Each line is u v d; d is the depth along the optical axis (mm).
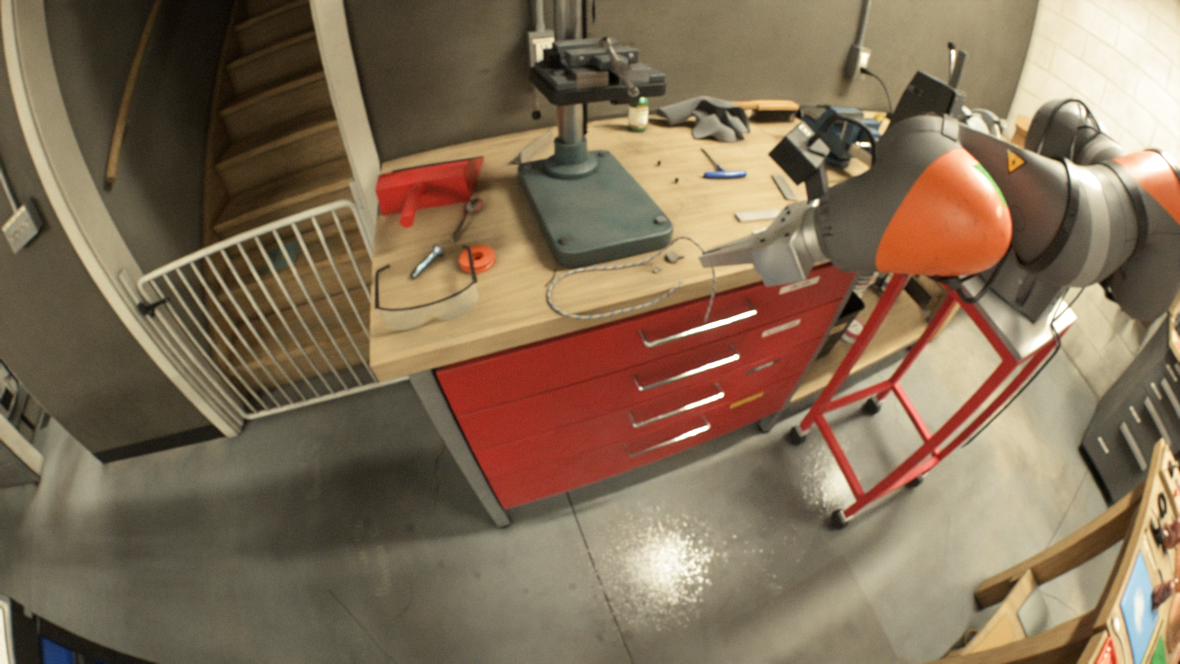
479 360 653
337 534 1159
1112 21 592
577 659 951
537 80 565
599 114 1078
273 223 959
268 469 1286
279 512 1178
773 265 445
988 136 289
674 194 822
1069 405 1359
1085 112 355
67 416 865
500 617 1031
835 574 1070
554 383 754
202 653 734
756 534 1195
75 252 617
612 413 901
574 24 607
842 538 1152
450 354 576
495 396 722
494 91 941
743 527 1214
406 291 635
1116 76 755
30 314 566
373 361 542
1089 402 1342
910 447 1353
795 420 1475
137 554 893
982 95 1476
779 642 947
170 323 1046
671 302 662
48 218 495
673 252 686
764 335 904
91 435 993
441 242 718
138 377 988
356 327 1526
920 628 879
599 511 1269
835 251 399
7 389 806
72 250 606
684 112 1022
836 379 1137
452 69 866
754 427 1463
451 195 787
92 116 587
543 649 970
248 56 1494
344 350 1566
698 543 1188
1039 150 448
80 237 600
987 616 824
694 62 1045
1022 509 1068
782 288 801
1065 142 406
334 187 1556
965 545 1040
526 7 818
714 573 1119
